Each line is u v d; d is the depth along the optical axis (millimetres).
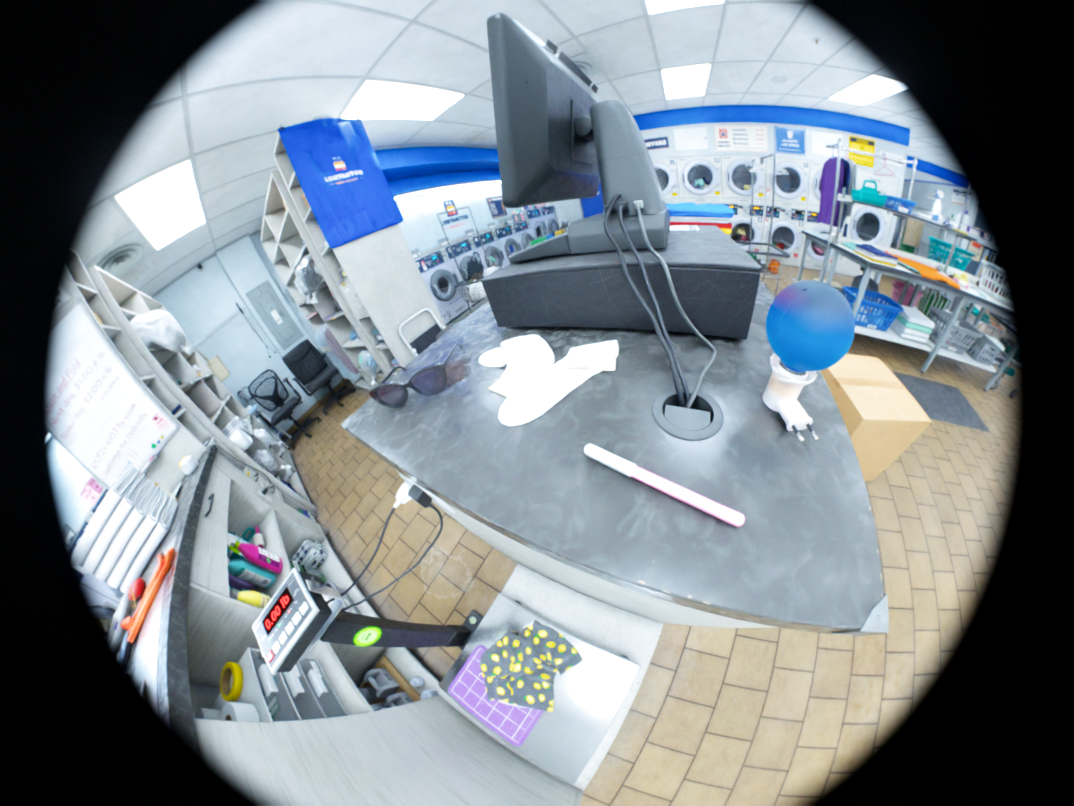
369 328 1865
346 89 742
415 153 2282
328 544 1228
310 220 1186
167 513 333
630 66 1189
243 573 506
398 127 1594
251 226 1653
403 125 1597
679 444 203
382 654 716
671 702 481
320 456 2234
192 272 1295
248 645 288
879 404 525
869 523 85
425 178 2939
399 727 311
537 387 314
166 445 535
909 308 798
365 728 250
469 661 567
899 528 436
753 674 437
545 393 302
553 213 5623
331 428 2624
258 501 903
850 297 1160
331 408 3080
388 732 275
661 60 1025
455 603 982
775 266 1859
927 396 655
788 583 95
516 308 432
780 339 145
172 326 664
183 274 1198
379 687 541
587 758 290
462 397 349
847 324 98
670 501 170
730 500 152
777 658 435
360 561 1232
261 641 182
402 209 3732
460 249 3471
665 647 650
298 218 1139
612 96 1887
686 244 322
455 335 548
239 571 493
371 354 1985
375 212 1363
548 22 623
